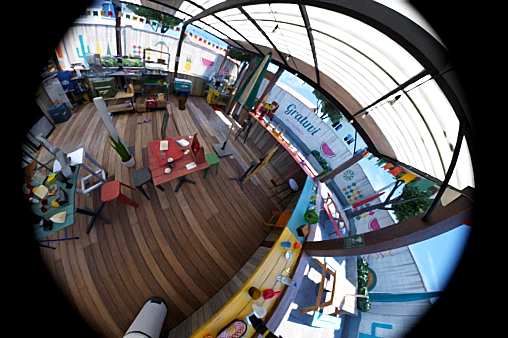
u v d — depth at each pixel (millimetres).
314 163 5883
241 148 2923
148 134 1495
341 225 3346
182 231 1044
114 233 463
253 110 2983
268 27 696
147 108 1660
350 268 1734
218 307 465
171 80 2412
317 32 397
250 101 1402
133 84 1490
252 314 273
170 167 847
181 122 2247
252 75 1091
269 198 2202
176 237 951
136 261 471
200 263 894
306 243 854
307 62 1119
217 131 2830
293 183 1930
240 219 1627
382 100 417
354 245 417
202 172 1795
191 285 644
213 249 1105
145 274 444
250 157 2882
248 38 1371
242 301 335
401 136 440
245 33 1185
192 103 3139
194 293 587
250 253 1303
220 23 976
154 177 710
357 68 453
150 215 902
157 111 1963
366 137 1238
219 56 4777
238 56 4718
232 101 3464
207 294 643
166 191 1225
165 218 1010
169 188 1279
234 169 2282
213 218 1405
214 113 3453
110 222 486
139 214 809
